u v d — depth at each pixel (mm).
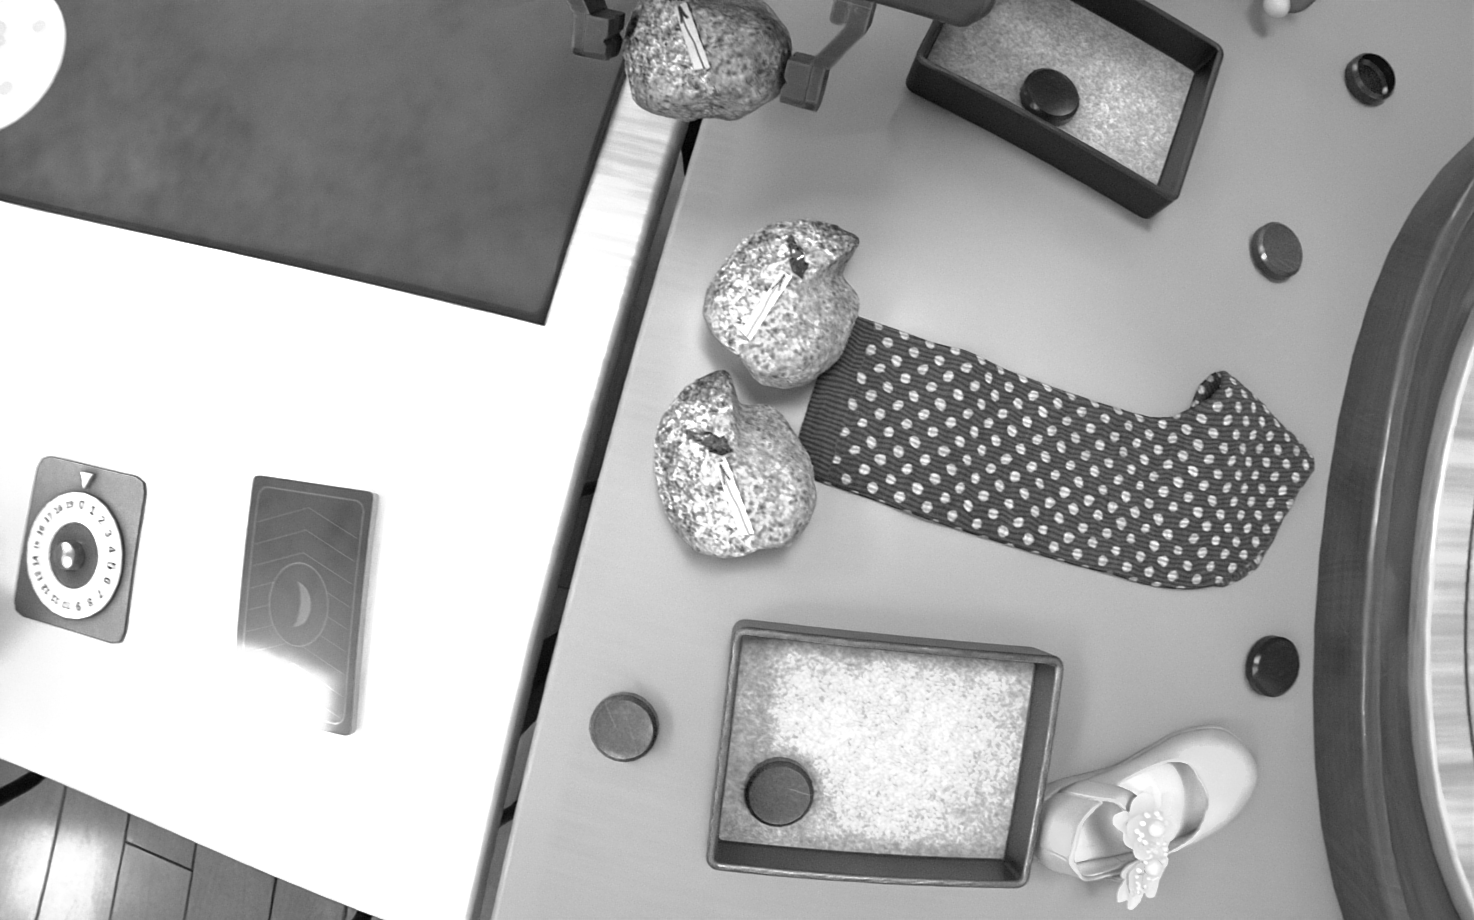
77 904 1041
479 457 361
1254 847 347
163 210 369
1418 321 331
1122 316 368
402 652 354
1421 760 337
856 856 339
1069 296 369
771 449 326
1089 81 372
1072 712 353
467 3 378
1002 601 357
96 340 365
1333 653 340
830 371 361
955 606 357
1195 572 351
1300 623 357
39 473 357
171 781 347
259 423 362
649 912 345
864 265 369
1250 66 381
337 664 347
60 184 370
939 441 353
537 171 370
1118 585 358
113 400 362
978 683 348
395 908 343
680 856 347
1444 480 340
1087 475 358
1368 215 375
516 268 366
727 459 319
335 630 348
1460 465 341
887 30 380
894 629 356
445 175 370
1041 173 374
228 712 350
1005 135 369
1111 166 345
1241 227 373
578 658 354
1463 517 339
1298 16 385
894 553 359
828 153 374
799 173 373
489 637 355
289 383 363
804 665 349
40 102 374
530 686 372
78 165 371
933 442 354
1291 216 374
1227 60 381
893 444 358
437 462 361
